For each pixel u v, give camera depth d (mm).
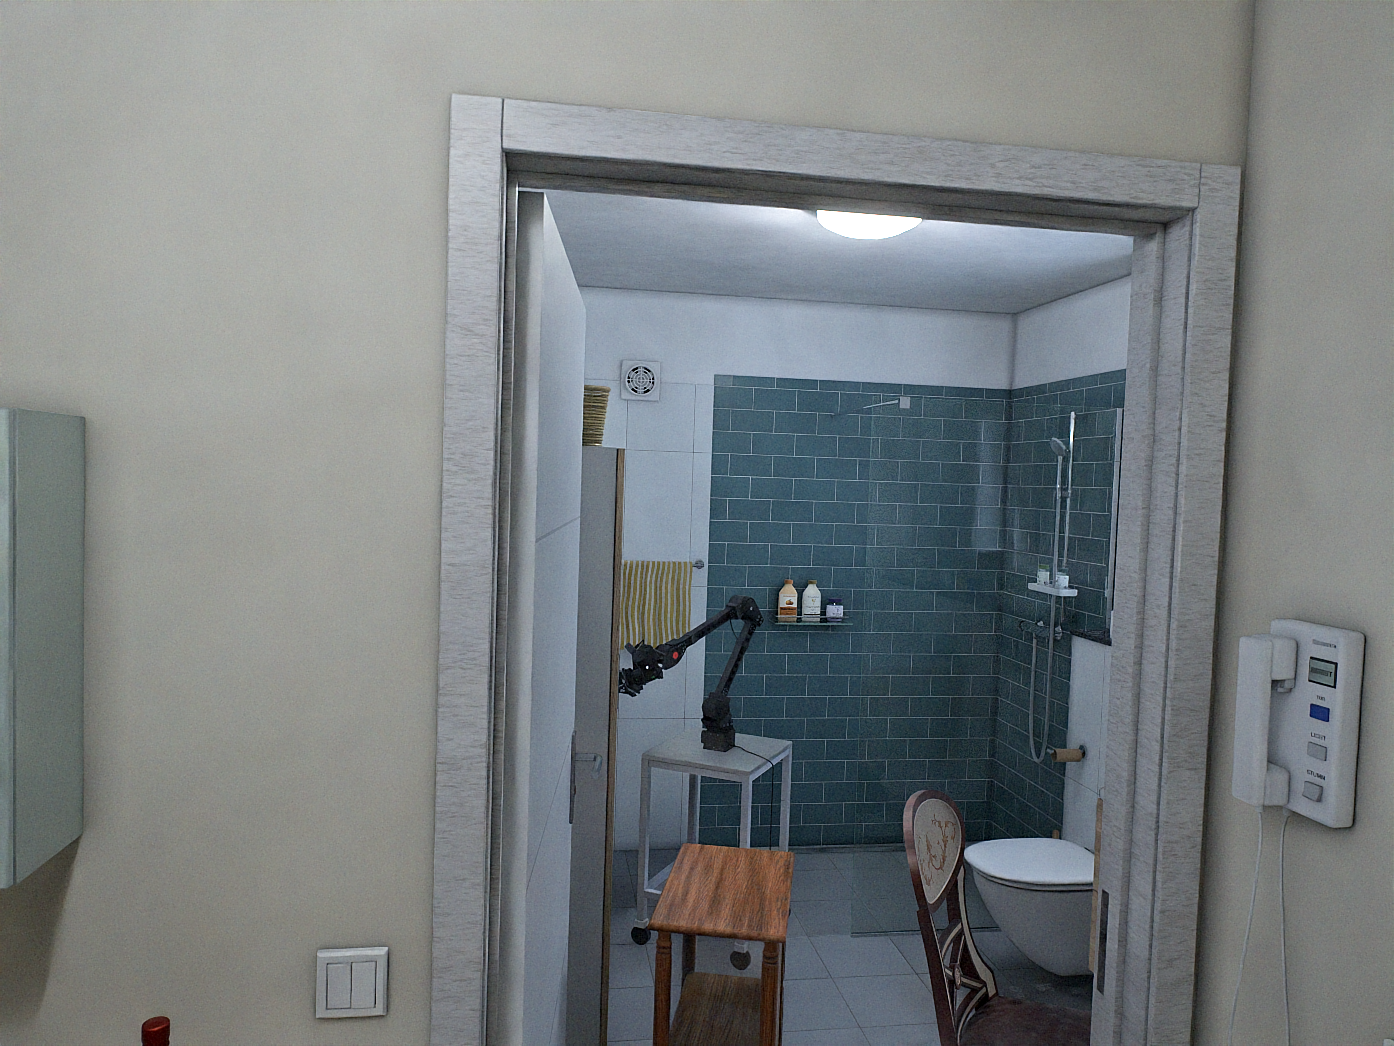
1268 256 1274
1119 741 1416
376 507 1166
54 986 1137
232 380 1134
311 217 1138
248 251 1129
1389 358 1088
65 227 1098
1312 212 1203
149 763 1141
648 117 1180
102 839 1137
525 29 1165
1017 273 3717
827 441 4458
